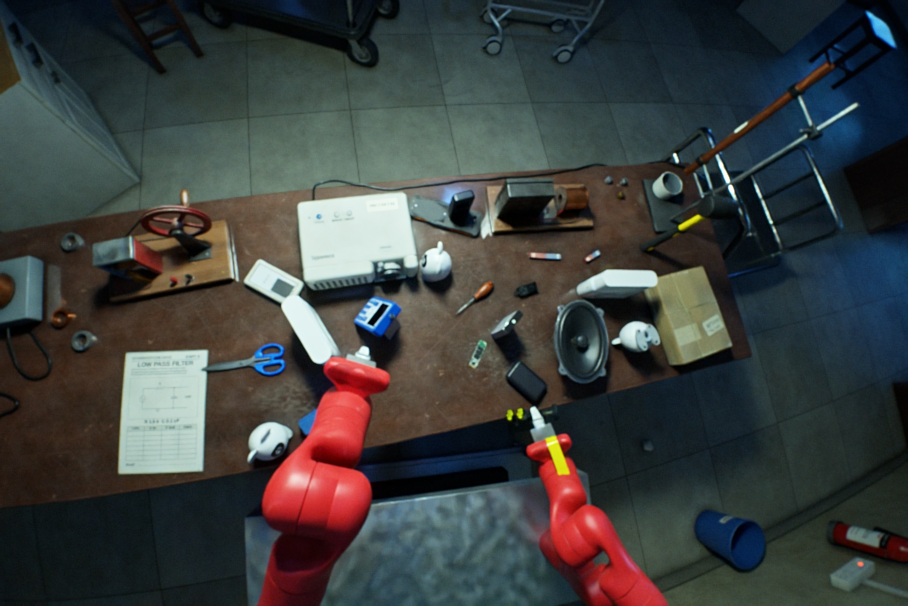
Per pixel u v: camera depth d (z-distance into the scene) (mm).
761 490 2025
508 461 1675
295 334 926
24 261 791
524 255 1084
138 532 1469
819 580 1449
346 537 328
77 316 839
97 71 1880
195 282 888
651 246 1118
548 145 2277
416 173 2076
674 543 1870
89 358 825
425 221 1049
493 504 1105
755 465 2053
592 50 2539
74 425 787
